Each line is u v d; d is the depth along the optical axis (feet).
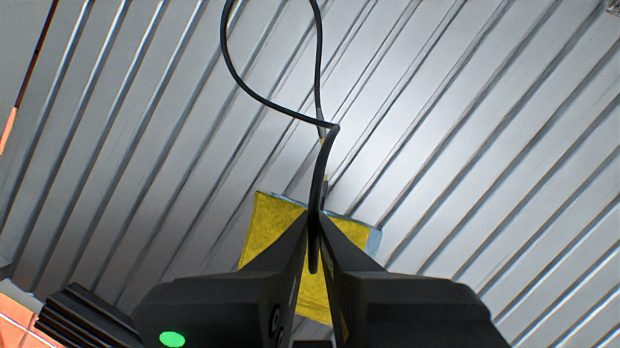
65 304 0.886
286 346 0.253
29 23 0.768
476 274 0.832
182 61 0.787
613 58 0.688
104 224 0.917
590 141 0.730
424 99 0.748
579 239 0.792
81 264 0.957
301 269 0.329
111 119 0.857
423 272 0.851
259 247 0.834
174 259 0.964
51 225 0.937
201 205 0.872
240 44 0.763
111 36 0.800
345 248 0.266
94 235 0.929
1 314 4.575
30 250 0.965
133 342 0.909
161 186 0.870
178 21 0.766
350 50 0.740
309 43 0.746
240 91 0.789
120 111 0.834
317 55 0.730
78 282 0.973
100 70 0.835
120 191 0.887
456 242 0.818
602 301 0.823
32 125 0.870
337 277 0.240
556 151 0.743
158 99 0.842
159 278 0.945
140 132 0.861
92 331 0.886
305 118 0.741
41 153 0.886
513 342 0.881
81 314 0.888
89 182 0.891
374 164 0.795
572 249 0.794
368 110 0.767
